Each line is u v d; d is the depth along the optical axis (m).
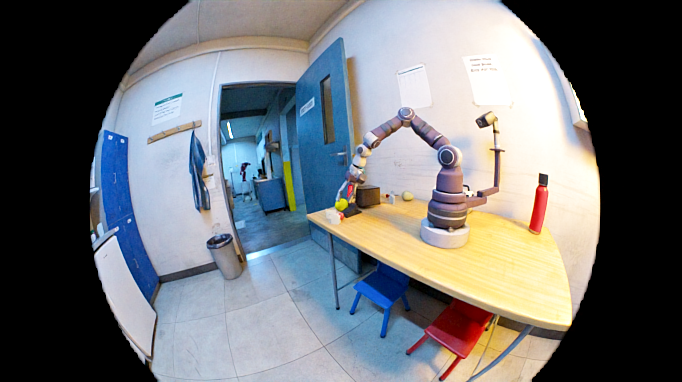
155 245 0.810
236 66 1.030
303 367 0.527
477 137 0.539
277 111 2.921
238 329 0.706
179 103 0.758
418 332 0.687
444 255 0.358
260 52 1.122
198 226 1.193
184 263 1.080
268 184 3.152
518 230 0.355
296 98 1.569
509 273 0.211
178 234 1.034
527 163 0.349
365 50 0.855
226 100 2.480
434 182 0.811
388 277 0.889
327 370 0.518
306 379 0.451
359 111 1.129
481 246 0.349
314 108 1.294
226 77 1.015
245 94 2.571
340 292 1.138
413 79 0.695
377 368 0.510
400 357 0.551
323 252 1.745
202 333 0.547
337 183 1.267
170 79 0.523
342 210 0.780
